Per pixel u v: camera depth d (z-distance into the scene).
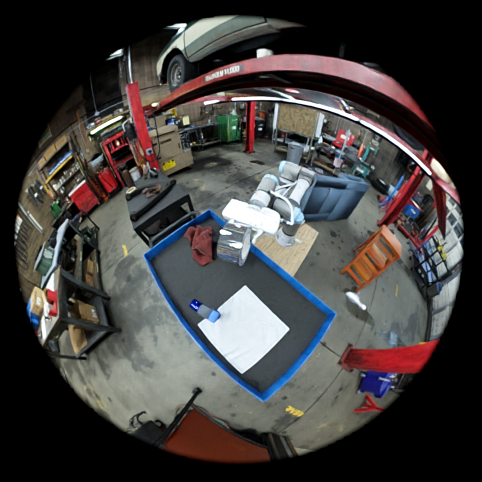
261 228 0.404
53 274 0.357
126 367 0.633
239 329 0.401
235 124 3.710
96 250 1.379
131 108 0.931
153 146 1.848
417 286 0.923
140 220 0.723
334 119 3.042
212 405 0.552
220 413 0.489
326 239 1.664
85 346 0.469
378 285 1.173
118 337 0.833
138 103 0.929
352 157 2.069
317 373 0.709
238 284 0.503
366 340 0.785
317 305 0.429
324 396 0.498
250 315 0.430
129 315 1.027
